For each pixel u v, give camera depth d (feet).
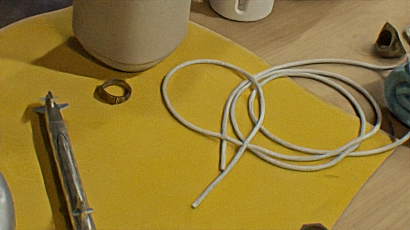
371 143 1.729
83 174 1.566
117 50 1.771
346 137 1.739
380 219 1.541
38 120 1.688
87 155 1.613
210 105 1.791
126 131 1.688
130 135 1.679
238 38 2.034
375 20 2.174
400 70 1.763
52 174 1.556
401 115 1.789
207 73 1.891
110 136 1.670
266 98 1.831
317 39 2.066
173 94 1.811
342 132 1.752
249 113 1.781
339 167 1.654
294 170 1.636
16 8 6.679
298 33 2.081
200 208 1.521
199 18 2.095
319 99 1.846
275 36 2.058
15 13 6.614
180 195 1.545
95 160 1.604
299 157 1.657
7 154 1.589
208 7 2.145
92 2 1.743
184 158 1.636
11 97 1.742
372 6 2.236
